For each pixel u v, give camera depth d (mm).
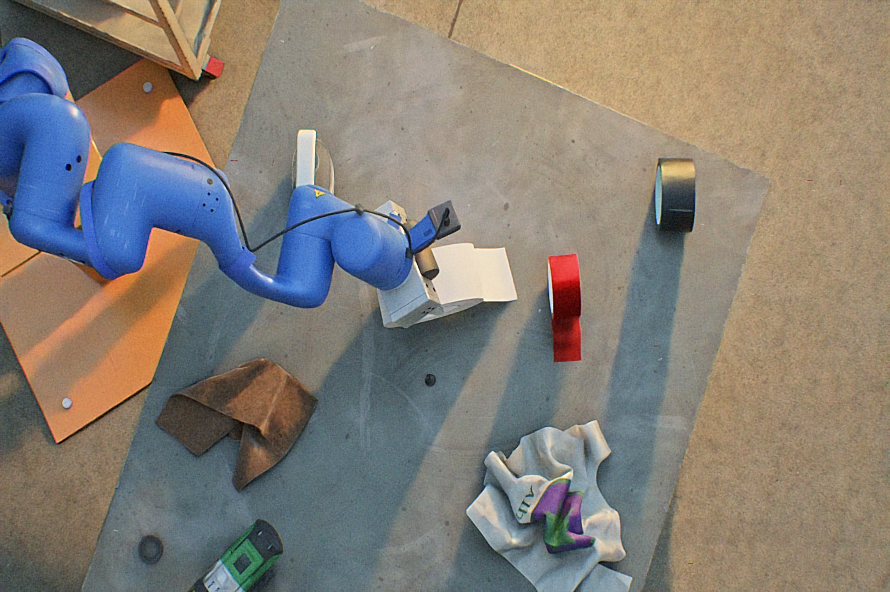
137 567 2920
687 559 3762
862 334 3801
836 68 3849
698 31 3856
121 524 2925
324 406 2940
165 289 3801
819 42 3854
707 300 2953
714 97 3844
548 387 2942
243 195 2970
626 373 2943
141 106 3834
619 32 3857
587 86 3847
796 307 3806
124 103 3835
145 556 2915
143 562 2920
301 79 2986
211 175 2509
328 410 2940
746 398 3790
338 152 2976
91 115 3833
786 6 3860
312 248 2557
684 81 3847
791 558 3762
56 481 3780
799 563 3761
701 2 3862
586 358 2946
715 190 2968
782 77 3847
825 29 3856
